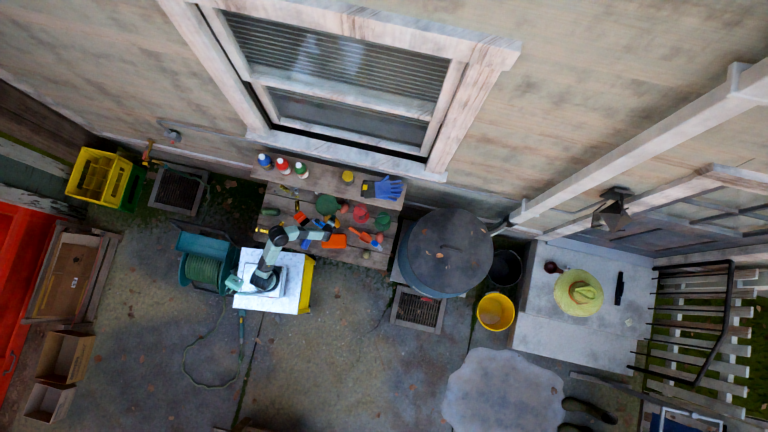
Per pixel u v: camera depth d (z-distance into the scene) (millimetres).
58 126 3618
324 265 4318
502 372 4179
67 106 3351
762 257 2965
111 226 4350
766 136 1591
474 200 3317
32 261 4040
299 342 4201
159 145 3859
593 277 3964
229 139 3220
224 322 4221
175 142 3680
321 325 4229
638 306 3937
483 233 3108
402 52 2622
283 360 4174
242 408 4101
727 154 1786
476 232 3105
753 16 1097
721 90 1256
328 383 4146
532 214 2860
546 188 2696
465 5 1280
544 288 3952
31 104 3318
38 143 3460
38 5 1877
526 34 1350
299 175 2990
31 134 3378
